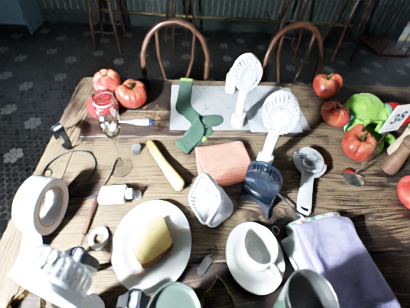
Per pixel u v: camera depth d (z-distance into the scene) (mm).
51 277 283
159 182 665
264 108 597
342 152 806
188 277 512
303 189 669
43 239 538
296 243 548
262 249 546
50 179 517
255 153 769
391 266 564
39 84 2195
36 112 1946
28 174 1556
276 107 574
